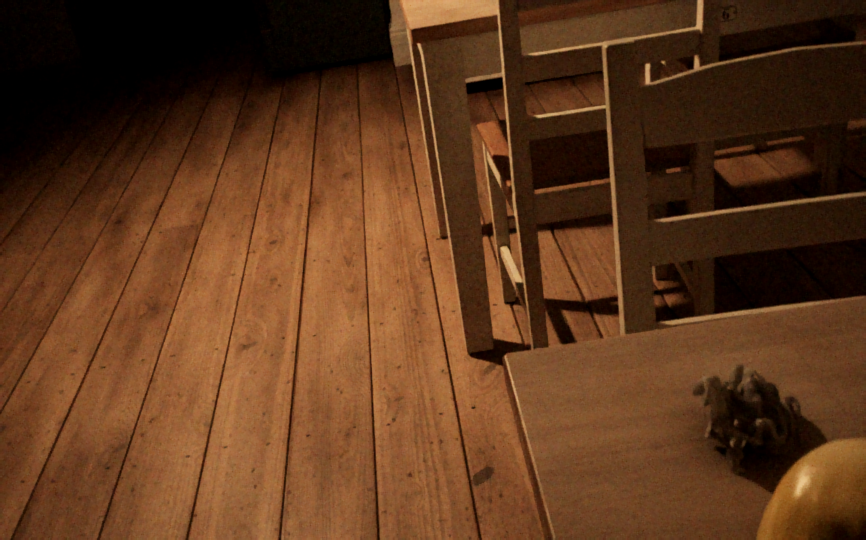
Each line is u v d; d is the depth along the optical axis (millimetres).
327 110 3767
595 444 586
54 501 1789
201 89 4351
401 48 4163
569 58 1525
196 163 3424
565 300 2172
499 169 1781
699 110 878
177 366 2165
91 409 2057
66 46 4806
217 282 2524
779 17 1730
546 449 589
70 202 3255
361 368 2043
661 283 2178
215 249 2718
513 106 1561
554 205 1694
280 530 1633
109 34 5327
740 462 553
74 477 1846
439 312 2225
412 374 1992
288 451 1833
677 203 2541
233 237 2777
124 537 1667
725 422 568
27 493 1824
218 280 2534
